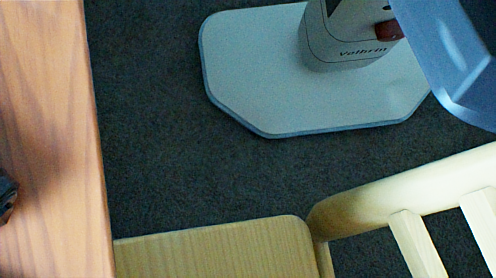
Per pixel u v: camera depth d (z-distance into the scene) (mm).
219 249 922
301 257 928
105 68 1384
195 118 1387
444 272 759
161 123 1382
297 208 1384
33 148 620
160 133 1380
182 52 1398
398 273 1386
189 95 1391
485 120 90
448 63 88
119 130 1375
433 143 1415
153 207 1365
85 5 1393
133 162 1371
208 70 1372
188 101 1389
